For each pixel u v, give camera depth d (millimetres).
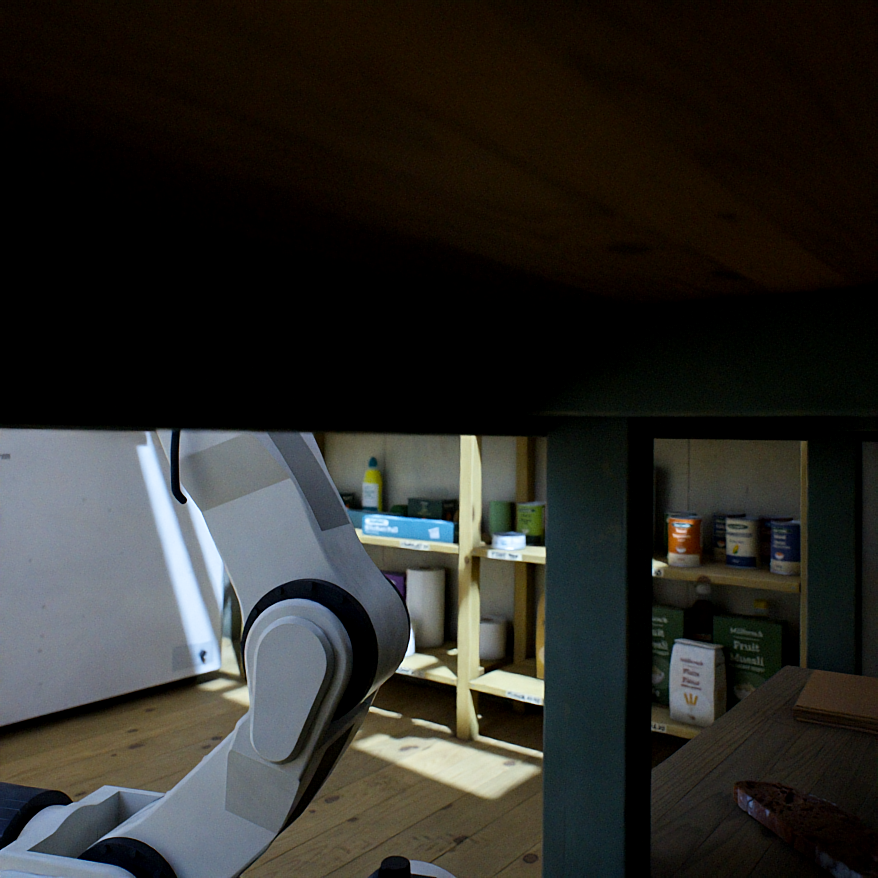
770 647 1878
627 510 600
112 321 352
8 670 2144
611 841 599
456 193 301
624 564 600
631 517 601
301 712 805
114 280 353
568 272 442
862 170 270
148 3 171
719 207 315
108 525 2370
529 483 2443
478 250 393
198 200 316
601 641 608
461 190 298
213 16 176
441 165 271
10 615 2149
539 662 2207
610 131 238
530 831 1694
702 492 2178
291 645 809
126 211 333
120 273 355
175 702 2470
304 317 441
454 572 2632
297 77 205
